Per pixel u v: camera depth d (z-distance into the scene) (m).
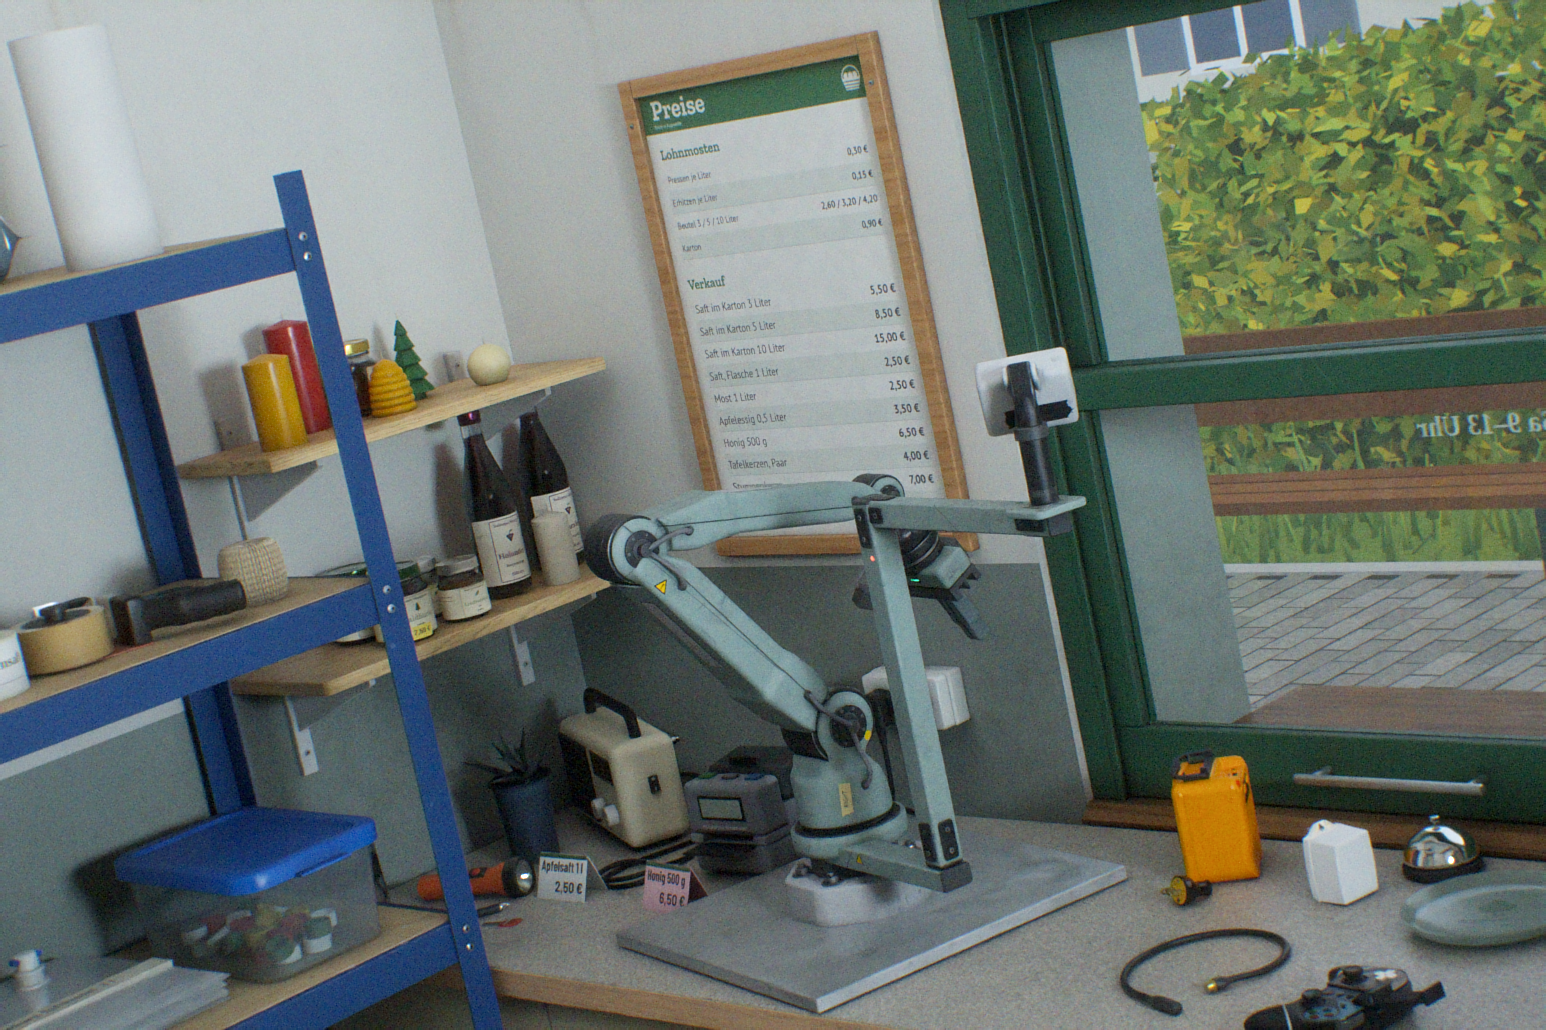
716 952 3.169
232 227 3.647
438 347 3.879
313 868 3.189
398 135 3.841
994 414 2.735
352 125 3.787
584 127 3.738
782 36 3.443
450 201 3.901
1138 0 3.143
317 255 3.171
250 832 3.364
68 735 2.937
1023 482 3.361
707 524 3.069
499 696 3.940
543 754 3.782
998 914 3.096
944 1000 2.919
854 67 3.362
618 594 3.949
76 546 3.474
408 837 3.822
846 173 3.417
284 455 3.431
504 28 3.797
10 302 2.903
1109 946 2.976
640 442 3.829
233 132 3.652
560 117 3.766
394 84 3.839
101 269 3.025
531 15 3.752
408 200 3.850
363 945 3.268
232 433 3.624
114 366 3.492
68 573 3.465
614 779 3.671
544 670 3.999
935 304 3.383
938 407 3.400
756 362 3.615
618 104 3.680
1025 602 3.410
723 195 3.576
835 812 3.170
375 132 3.813
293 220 3.149
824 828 3.180
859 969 3.013
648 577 3.025
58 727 2.929
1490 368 2.904
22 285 3.027
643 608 3.104
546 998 3.286
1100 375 3.264
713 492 3.087
